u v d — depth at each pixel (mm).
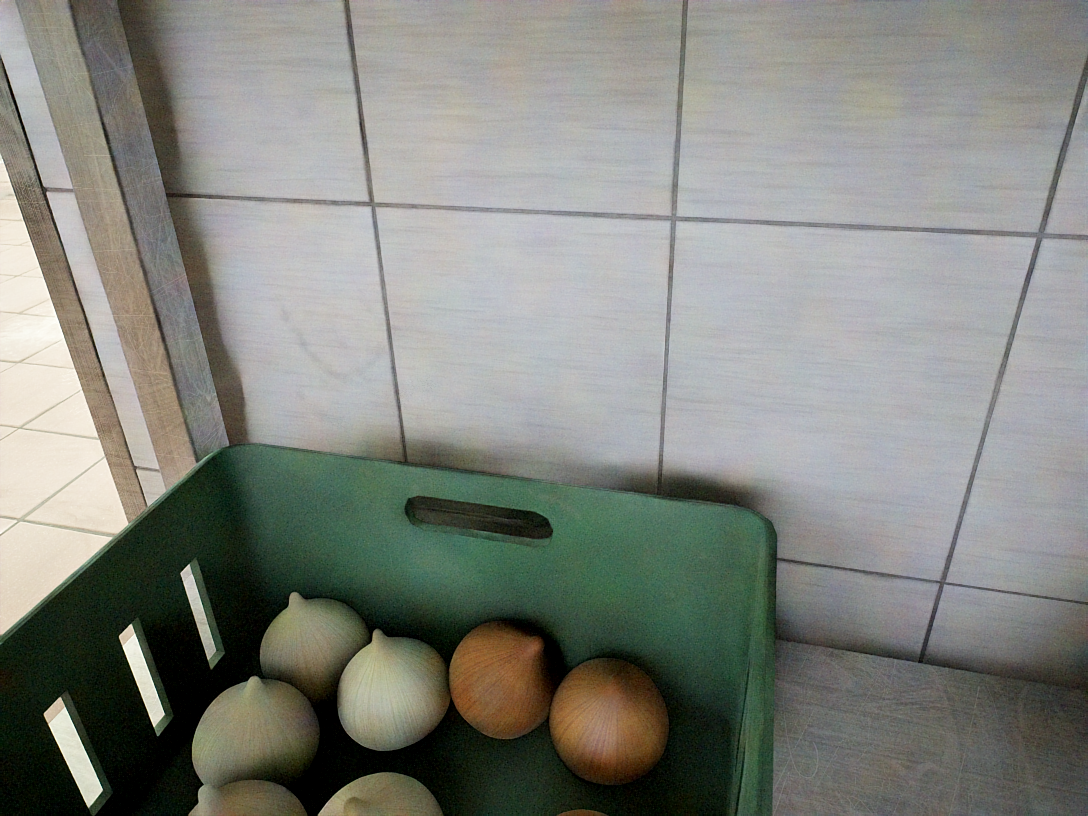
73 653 425
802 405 532
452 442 623
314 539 559
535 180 506
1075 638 562
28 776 405
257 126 539
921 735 522
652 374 550
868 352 503
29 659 398
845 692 554
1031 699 544
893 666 573
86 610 431
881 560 573
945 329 484
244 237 584
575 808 477
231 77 527
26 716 400
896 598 585
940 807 478
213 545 532
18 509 1117
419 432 627
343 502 535
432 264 554
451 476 501
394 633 585
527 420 595
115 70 497
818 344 509
